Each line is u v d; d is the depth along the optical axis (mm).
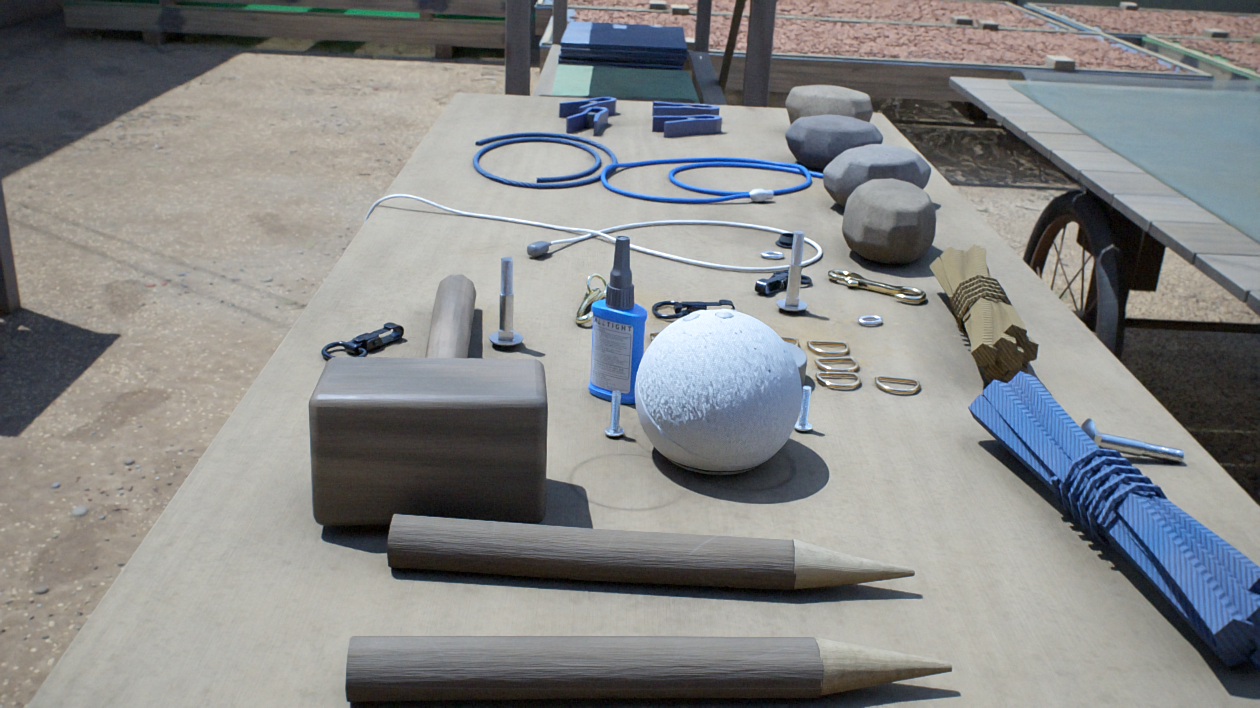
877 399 836
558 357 877
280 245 3647
